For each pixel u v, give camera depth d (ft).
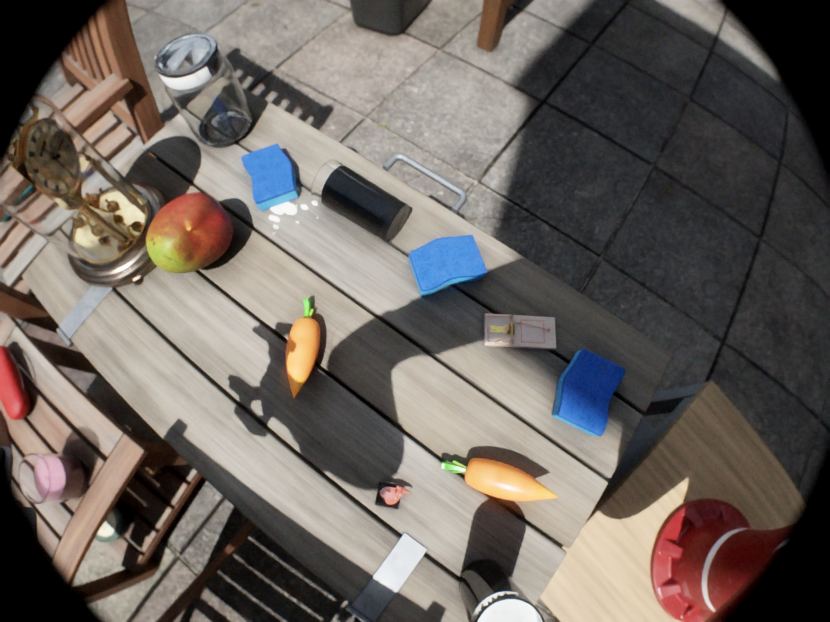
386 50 4.752
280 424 1.635
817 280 3.847
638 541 1.807
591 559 1.784
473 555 1.486
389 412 1.657
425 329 1.773
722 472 1.907
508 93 4.538
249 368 1.707
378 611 1.410
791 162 4.389
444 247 1.804
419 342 1.755
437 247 1.804
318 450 1.605
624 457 2.682
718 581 1.403
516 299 1.823
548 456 1.607
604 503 1.871
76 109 1.794
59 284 1.822
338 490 1.562
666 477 1.904
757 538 1.362
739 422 1.990
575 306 1.816
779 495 1.854
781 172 4.317
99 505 1.791
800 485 3.144
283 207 1.961
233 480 1.560
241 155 2.066
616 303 3.713
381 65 4.660
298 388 1.540
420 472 1.584
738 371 3.513
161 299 1.802
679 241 3.945
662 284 3.786
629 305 3.708
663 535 1.785
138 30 5.001
